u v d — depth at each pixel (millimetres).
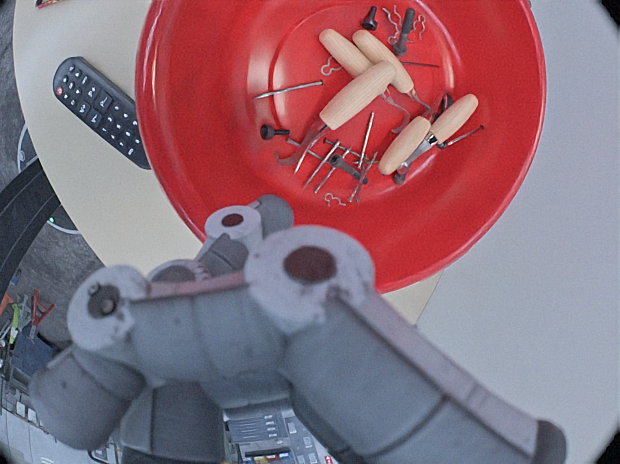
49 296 1108
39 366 1064
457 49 194
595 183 117
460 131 267
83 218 230
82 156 185
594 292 125
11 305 971
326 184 304
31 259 870
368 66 189
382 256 268
